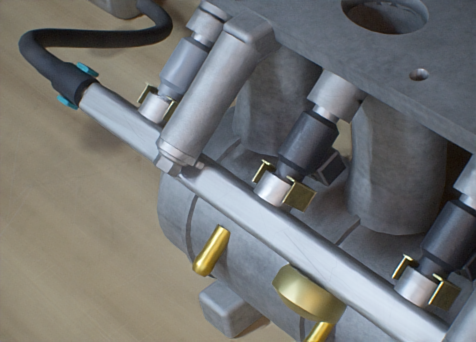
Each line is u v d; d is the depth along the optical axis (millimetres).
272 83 688
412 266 550
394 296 536
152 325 775
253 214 592
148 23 1014
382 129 622
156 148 640
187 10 1018
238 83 602
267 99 696
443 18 578
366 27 625
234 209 599
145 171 882
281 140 706
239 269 703
